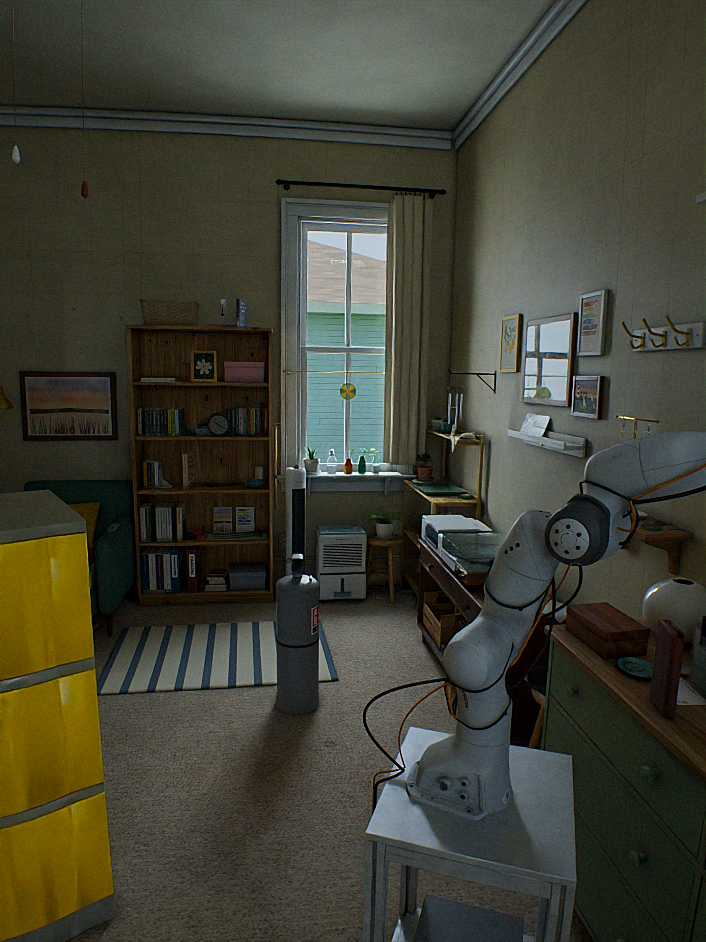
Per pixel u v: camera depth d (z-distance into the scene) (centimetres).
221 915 170.3
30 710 146.7
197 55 310.5
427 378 436.4
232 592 409.3
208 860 190.8
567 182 261.4
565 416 267.0
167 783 227.8
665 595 164.0
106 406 407.8
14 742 145.3
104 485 399.5
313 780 231.9
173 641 350.5
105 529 399.7
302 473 404.9
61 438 406.6
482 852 110.3
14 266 387.0
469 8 265.6
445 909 145.5
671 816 122.4
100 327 400.5
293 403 424.3
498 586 113.8
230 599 413.4
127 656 330.1
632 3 209.0
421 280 407.1
